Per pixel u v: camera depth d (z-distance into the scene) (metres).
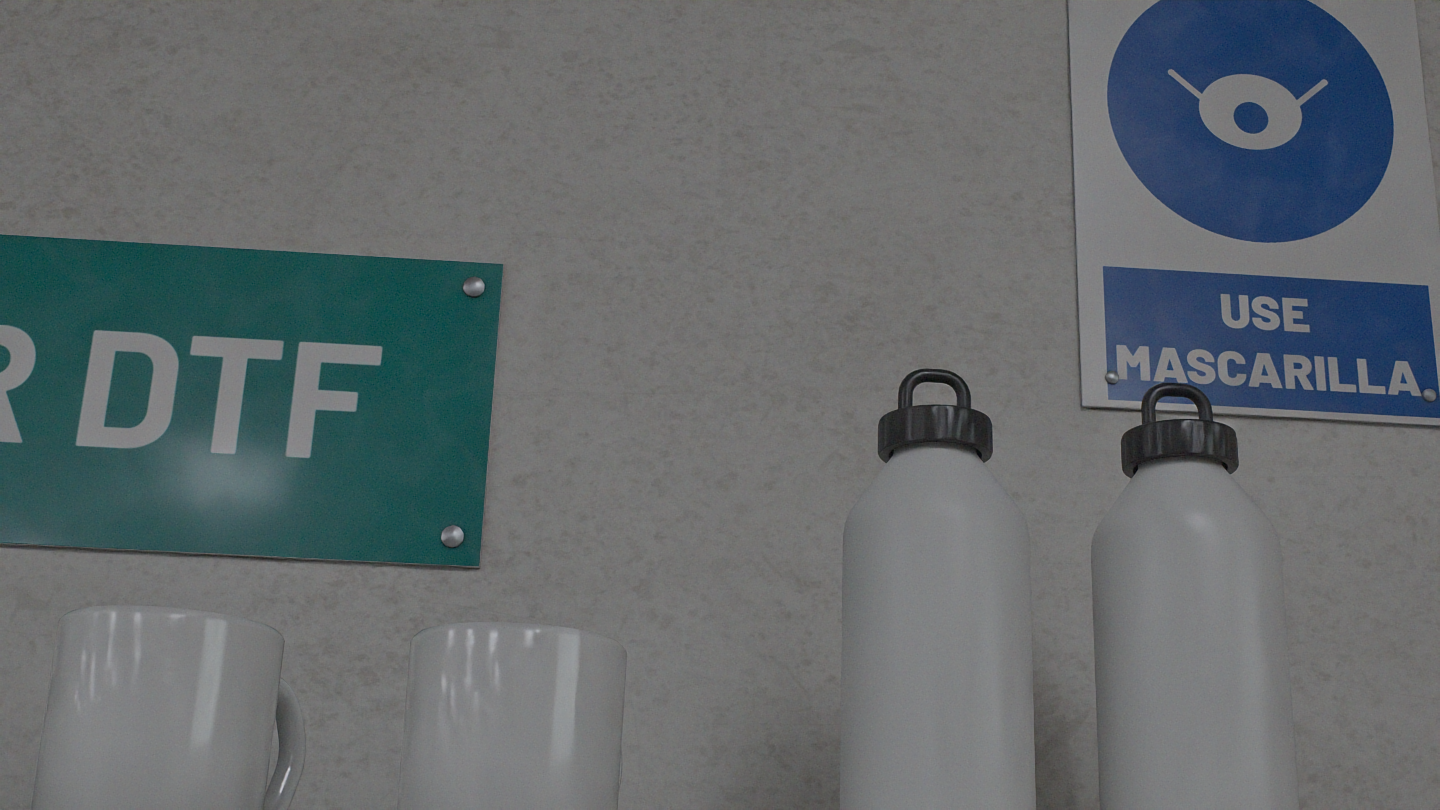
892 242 0.889
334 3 0.910
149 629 0.592
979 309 0.880
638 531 0.831
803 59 0.919
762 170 0.896
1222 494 0.648
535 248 0.874
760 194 0.892
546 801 0.585
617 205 0.884
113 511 0.813
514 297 0.865
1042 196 0.903
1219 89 0.927
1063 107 0.920
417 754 0.599
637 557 0.827
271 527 0.816
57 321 0.841
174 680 0.589
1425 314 0.893
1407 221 0.909
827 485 0.845
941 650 0.613
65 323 0.841
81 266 0.851
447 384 0.844
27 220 0.860
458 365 0.848
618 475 0.839
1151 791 0.614
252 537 0.814
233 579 0.810
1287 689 0.633
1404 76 0.937
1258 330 0.883
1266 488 0.860
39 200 0.864
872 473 0.848
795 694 0.811
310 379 0.840
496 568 0.820
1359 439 0.872
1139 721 0.624
